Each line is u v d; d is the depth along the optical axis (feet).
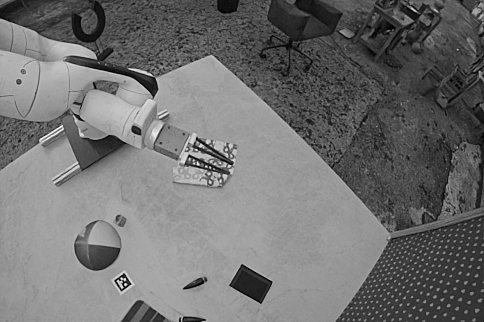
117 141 2.453
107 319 1.666
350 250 2.421
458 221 1.607
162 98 3.007
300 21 5.468
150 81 1.581
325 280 2.212
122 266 1.946
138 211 2.243
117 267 1.931
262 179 2.679
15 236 1.778
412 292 1.480
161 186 2.422
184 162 1.481
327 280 2.215
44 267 1.732
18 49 0.985
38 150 2.303
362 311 1.810
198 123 2.904
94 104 1.258
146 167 2.494
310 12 6.831
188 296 1.937
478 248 1.176
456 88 8.884
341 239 2.472
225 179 2.556
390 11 7.691
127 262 1.976
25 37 1.015
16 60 0.712
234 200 2.496
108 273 1.882
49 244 1.856
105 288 1.806
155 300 1.858
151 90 1.624
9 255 1.664
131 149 2.565
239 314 1.929
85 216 2.092
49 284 1.669
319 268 2.270
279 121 3.156
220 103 3.129
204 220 2.332
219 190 2.522
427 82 8.706
